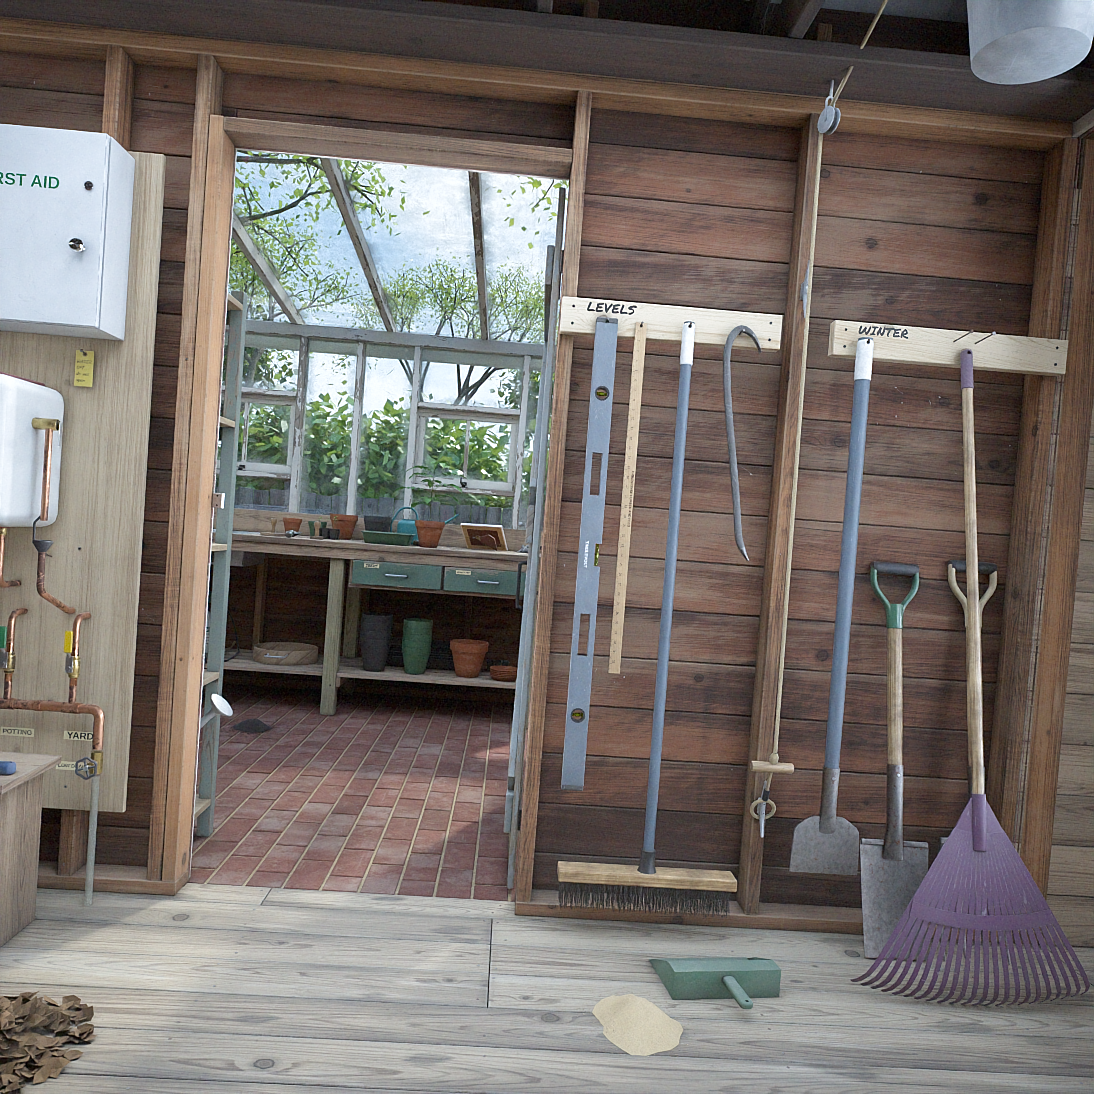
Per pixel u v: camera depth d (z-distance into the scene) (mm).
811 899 2455
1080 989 2161
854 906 2460
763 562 2417
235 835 2753
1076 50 1617
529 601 2450
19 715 2244
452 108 2343
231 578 5137
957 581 2453
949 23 2389
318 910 2275
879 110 2299
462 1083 1616
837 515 2422
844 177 2393
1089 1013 2046
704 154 2376
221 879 2422
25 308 2066
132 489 2237
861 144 2390
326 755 3744
